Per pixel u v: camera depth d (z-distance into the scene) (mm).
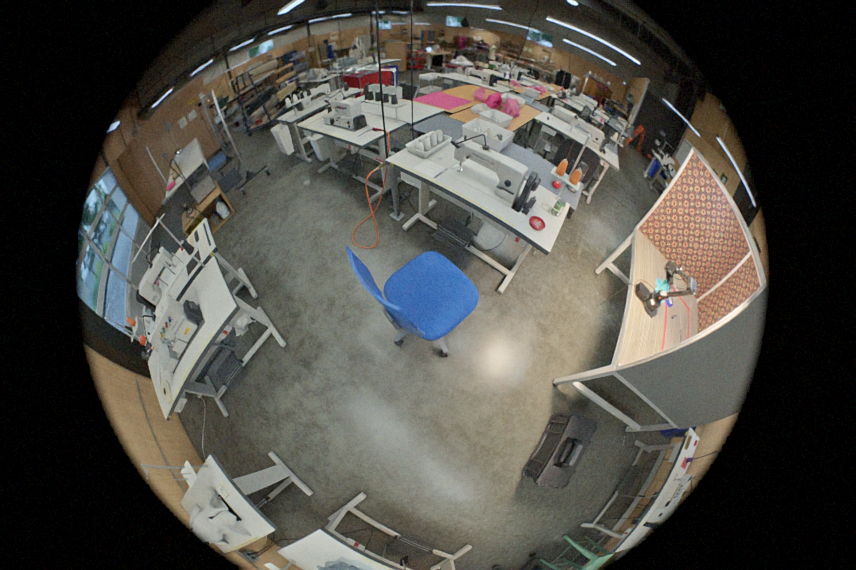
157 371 620
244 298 1746
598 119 2750
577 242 2121
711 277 731
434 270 1389
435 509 997
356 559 335
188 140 2559
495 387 1477
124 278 962
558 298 1810
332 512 915
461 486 1102
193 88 1643
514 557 583
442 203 2290
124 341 573
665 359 500
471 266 1945
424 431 1328
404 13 8051
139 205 1827
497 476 1128
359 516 898
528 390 1453
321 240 2056
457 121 1848
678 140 2562
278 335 1562
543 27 5167
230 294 961
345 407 1388
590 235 2185
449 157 1481
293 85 3816
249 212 2285
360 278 754
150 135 1274
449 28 8218
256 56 4971
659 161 2574
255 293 1724
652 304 921
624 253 2093
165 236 2203
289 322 1669
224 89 5033
